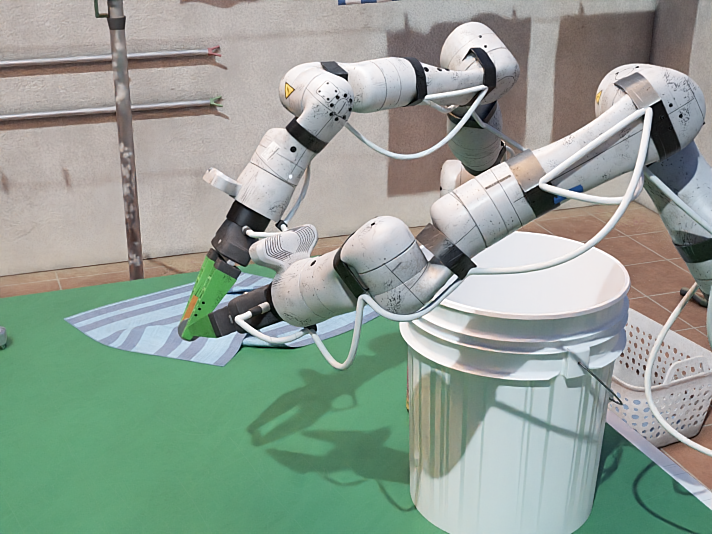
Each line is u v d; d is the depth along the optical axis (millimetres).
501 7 4784
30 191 4355
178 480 1682
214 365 2031
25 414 1859
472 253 1156
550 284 1673
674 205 1224
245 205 1452
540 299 1688
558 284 1666
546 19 4881
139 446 1770
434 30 4713
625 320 1501
